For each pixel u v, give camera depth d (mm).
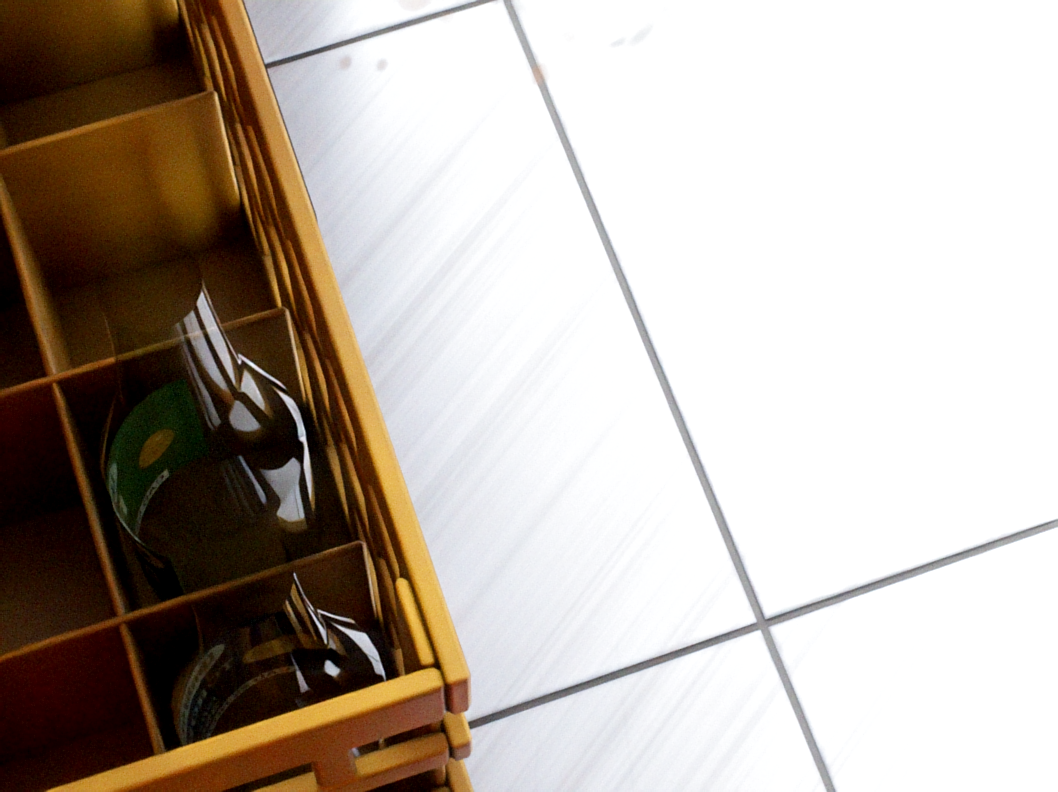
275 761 520
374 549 651
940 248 1108
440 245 1103
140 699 654
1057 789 1012
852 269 1103
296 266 614
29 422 707
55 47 813
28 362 801
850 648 1034
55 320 777
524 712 1020
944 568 1049
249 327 697
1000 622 1040
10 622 766
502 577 1043
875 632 1037
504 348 1084
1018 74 1144
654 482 1061
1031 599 1044
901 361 1086
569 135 1127
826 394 1079
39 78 828
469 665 1027
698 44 1147
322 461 787
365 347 1083
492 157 1121
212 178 771
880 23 1154
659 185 1117
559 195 1114
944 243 1109
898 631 1038
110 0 798
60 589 771
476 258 1101
